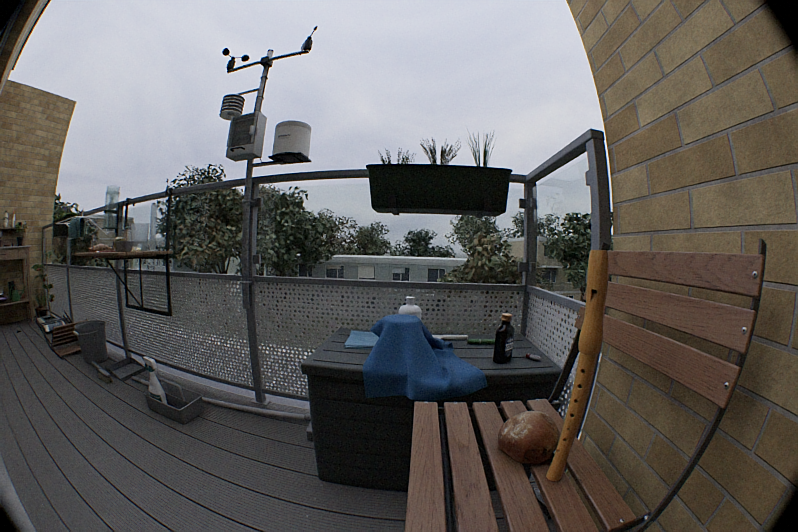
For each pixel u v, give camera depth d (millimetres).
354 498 710
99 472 425
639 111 390
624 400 452
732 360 184
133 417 824
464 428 449
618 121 476
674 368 230
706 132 221
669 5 164
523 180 1059
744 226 175
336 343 917
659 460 283
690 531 114
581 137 598
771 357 103
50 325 1250
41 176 1355
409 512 261
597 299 265
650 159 392
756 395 115
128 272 1310
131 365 1289
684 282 249
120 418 771
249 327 1218
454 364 753
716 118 187
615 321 395
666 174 351
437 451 387
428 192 935
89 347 1098
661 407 329
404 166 927
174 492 534
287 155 1063
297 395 1227
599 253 264
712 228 248
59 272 1490
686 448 228
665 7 177
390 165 931
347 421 742
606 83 481
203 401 1126
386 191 948
